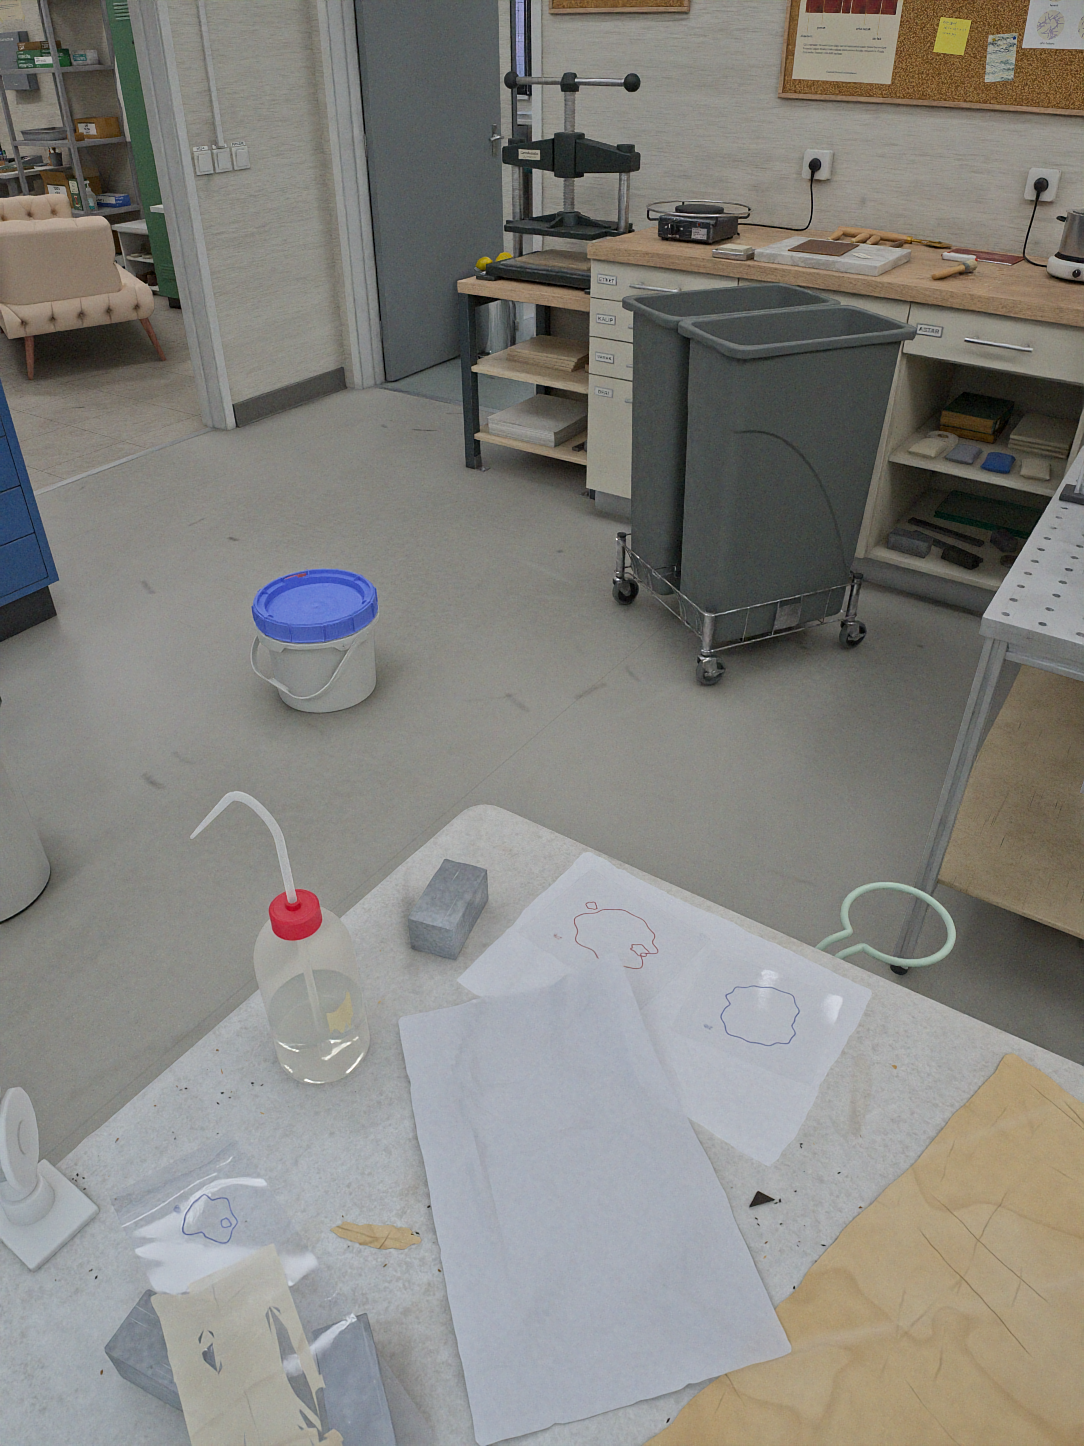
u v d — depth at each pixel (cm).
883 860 206.8
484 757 236.4
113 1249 66.6
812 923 192.4
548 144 329.0
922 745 239.8
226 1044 80.7
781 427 225.6
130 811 220.3
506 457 399.7
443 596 302.6
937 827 161.6
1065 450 280.9
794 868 205.0
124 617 293.1
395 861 207.2
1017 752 199.6
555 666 269.6
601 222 336.4
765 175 326.0
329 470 389.2
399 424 433.8
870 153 304.8
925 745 239.8
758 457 228.8
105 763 234.7
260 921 193.2
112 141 629.5
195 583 310.7
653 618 291.2
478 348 517.3
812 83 303.1
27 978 181.0
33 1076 163.6
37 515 274.6
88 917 193.8
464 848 100.2
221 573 316.3
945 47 278.2
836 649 276.7
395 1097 76.7
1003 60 271.9
